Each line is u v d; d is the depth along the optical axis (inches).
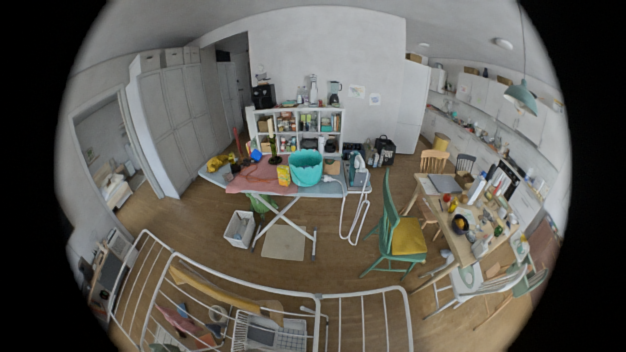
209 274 40.05
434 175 39.97
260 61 78.99
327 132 89.29
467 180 35.02
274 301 17.44
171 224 55.18
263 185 31.78
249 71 162.66
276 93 91.30
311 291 39.77
